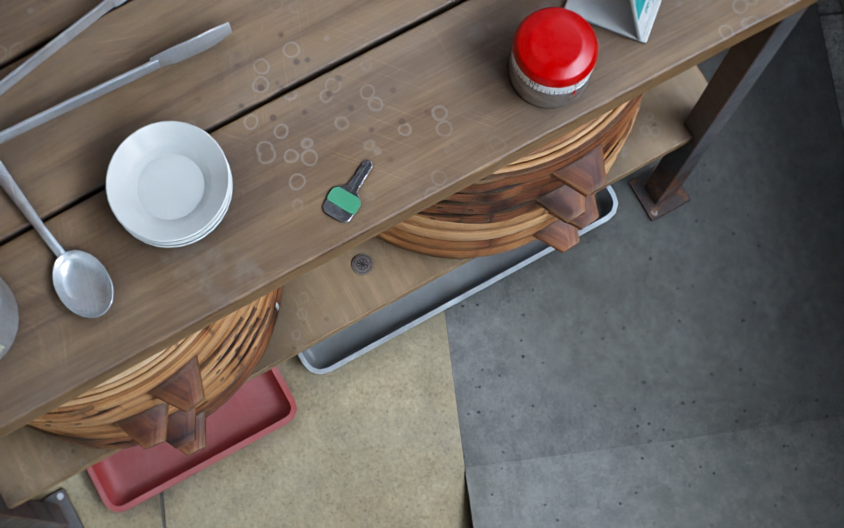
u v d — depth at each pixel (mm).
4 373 1042
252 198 1072
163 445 1806
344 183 1075
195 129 1043
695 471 1797
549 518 1772
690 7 1109
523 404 1826
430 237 1479
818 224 1880
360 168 1076
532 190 1324
